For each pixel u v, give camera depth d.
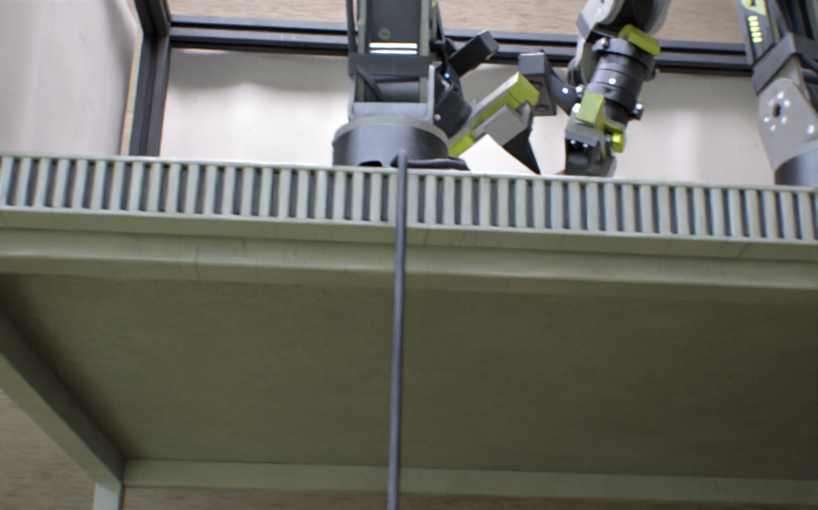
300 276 0.854
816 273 0.863
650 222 0.825
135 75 2.184
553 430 1.436
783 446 1.493
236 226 0.814
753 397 1.276
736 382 1.222
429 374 1.216
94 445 1.442
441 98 1.250
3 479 1.914
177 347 1.145
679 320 1.040
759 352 1.124
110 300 1.019
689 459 1.575
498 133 1.260
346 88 1.933
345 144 0.945
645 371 1.191
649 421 1.385
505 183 0.828
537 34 1.926
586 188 0.833
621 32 1.370
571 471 1.664
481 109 1.259
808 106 0.985
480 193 0.825
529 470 1.663
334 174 0.828
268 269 0.842
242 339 1.116
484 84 1.961
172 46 1.912
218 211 0.810
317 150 1.891
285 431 1.468
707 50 1.940
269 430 1.464
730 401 1.293
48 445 1.935
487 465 1.637
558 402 1.311
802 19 1.117
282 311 1.038
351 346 1.131
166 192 0.813
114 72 1.812
